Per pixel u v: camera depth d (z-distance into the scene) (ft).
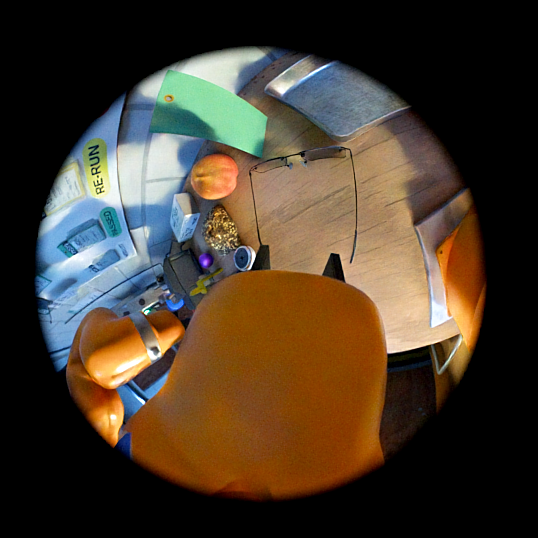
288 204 0.525
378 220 0.322
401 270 0.318
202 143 0.618
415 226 0.208
